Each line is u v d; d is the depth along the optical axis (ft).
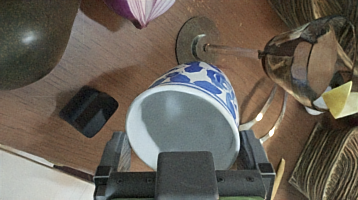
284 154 1.813
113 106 0.857
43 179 1.543
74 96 0.968
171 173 0.549
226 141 0.882
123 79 1.067
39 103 0.915
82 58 0.964
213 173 0.550
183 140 0.968
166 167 0.561
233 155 0.775
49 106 0.934
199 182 0.530
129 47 1.055
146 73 1.119
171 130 0.976
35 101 0.907
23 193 1.498
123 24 1.024
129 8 0.841
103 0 0.880
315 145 1.870
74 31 0.932
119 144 0.770
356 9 1.783
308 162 1.853
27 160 1.476
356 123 2.110
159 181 0.534
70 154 1.008
